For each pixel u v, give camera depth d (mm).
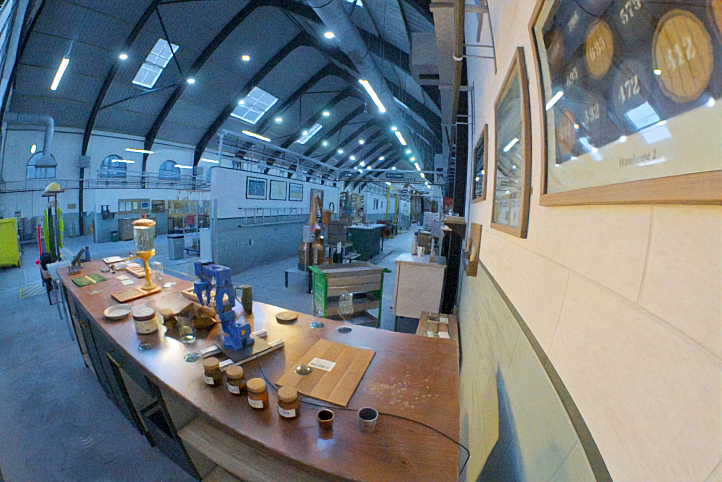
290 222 6591
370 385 670
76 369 1201
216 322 941
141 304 957
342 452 430
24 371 741
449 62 1774
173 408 723
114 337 643
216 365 574
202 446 688
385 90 6909
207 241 4613
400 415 551
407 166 45731
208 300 872
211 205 4138
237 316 980
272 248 5947
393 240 11769
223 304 771
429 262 2757
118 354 711
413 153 14920
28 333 1169
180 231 9975
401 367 766
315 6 3155
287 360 759
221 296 754
